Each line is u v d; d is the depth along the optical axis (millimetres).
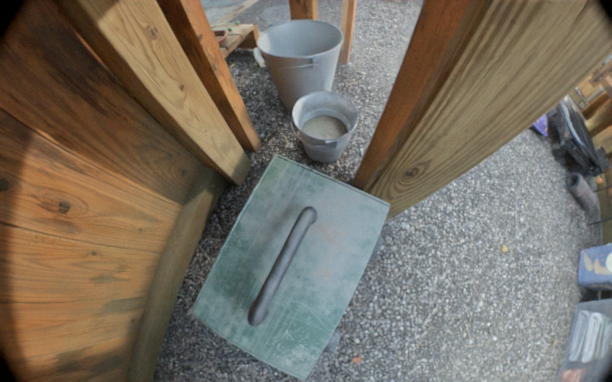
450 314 464
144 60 175
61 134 139
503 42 61
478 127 127
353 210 240
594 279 297
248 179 616
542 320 388
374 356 443
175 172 422
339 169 622
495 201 568
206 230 573
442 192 586
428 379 401
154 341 399
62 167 155
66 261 177
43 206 131
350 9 505
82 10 65
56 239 157
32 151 100
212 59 296
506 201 568
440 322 461
